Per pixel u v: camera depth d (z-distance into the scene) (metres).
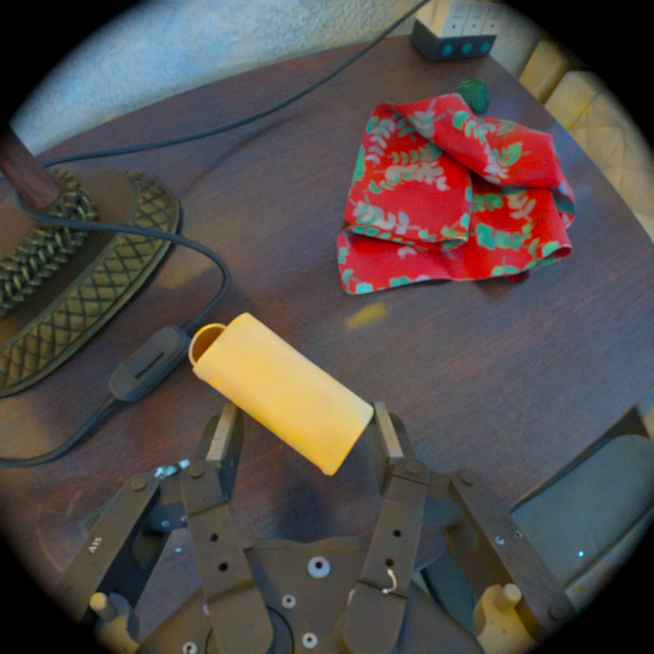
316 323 0.249
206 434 0.135
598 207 0.300
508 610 0.074
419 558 0.206
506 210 0.268
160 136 0.295
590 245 0.285
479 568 0.092
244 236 0.267
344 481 0.219
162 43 0.288
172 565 0.197
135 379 0.213
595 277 0.275
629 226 0.297
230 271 0.258
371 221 0.258
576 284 0.272
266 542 0.090
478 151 0.247
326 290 0.257
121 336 0.239
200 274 0.256
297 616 0.072
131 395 0.212
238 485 0.214
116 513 0.093
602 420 0.238
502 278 0.269
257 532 0.207
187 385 0.231
